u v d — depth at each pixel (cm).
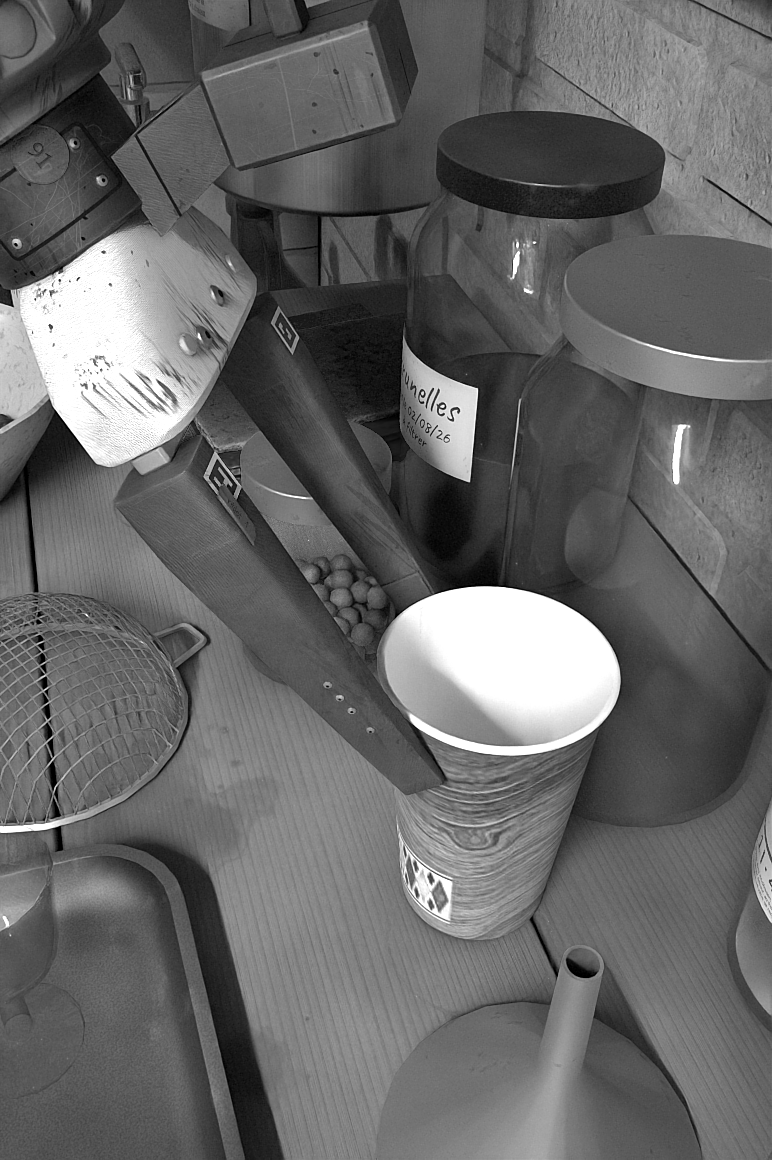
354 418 69.2
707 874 45.8
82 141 27.6
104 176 28.0
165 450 29.3
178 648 55.4
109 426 28.7
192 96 26.8
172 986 40.5
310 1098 38.3
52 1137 36.8
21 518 63.2
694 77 57.8
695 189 59.9
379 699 34.1
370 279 123.3
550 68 74.0
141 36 122.7
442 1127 35.1
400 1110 37.0
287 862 45.8
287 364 36.3
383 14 25.9
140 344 28.0
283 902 44.3
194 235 32.0
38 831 46.6
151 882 43.0
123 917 43.1
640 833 47.3
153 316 28.6
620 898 44.8
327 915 43.9
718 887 45.3
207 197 135.0
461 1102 35.0
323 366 73.8
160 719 51.7
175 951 40.8
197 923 43.4
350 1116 37.9
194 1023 38.4
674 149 60.7
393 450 68.7
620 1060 36.4
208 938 42.9
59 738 45.9
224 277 32.7
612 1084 34.4
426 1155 35.1
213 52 61.0
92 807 47.1
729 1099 38.6
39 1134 36.9
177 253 30.7
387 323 78.9
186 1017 39.0
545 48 73.7
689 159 60.0
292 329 37.1
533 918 44.4
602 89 67.3
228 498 29.5
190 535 29.6
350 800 48.3
